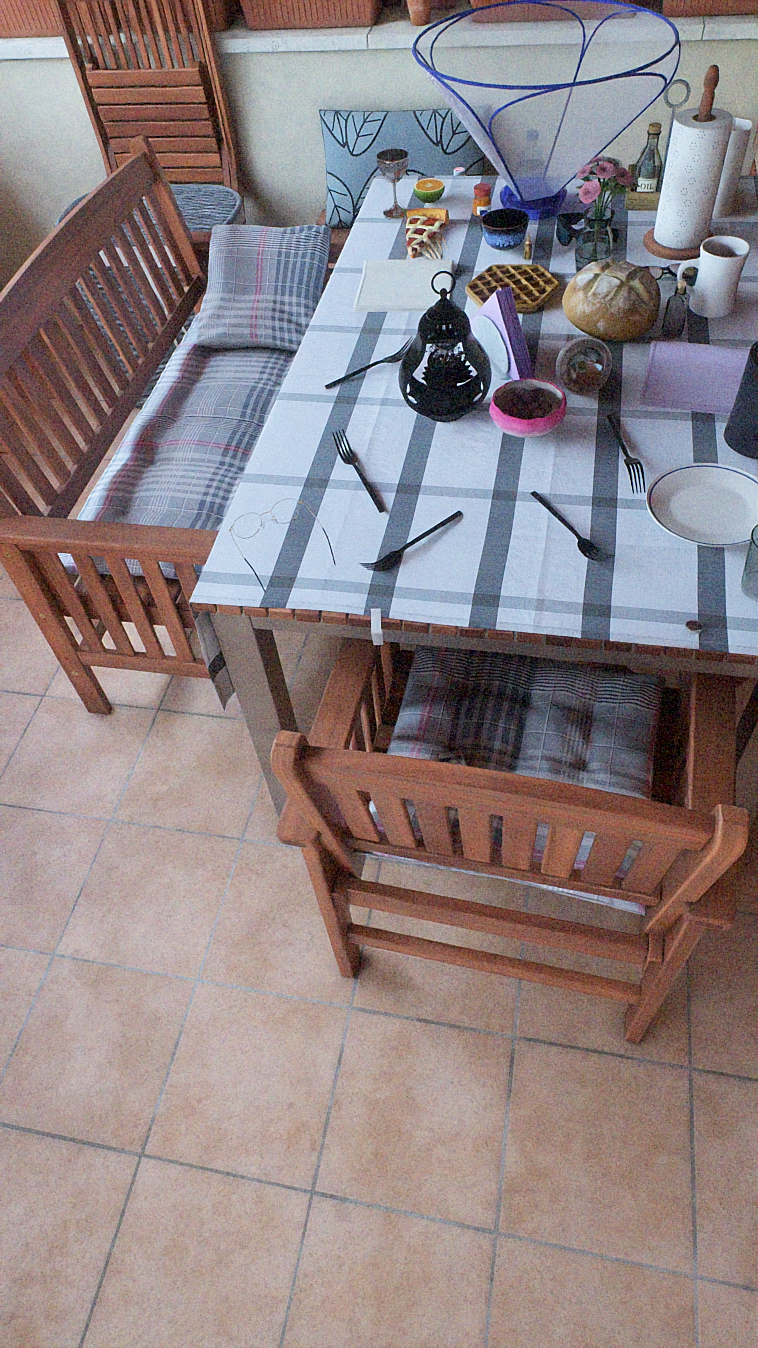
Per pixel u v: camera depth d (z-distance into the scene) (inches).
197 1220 58.41
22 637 93.46
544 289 69.61
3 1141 62.42
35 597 72.58
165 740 83.44
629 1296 54.04
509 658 61.60
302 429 61.37
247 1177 59.77
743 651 46.12
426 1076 62.90
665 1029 63.61
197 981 68.57
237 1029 66.02
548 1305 54.08
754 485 53.36
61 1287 56.67
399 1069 63.34
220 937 70.68
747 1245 55.18
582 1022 64.37
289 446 60.24
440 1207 57.78
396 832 47.91
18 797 80.70
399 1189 58.61
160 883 74.10
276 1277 56.09
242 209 103.08
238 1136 61.41
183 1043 65.69
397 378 64.44
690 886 41.19
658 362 62.79
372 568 51.36
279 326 88.52
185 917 72.00
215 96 102.46
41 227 122.63
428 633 51.43
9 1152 61.94
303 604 50.79
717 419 58.47
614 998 59.15
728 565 50.07
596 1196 57.47
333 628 52.80
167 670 77.70
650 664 49.76
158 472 78.99
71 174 115.78
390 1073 63.22
